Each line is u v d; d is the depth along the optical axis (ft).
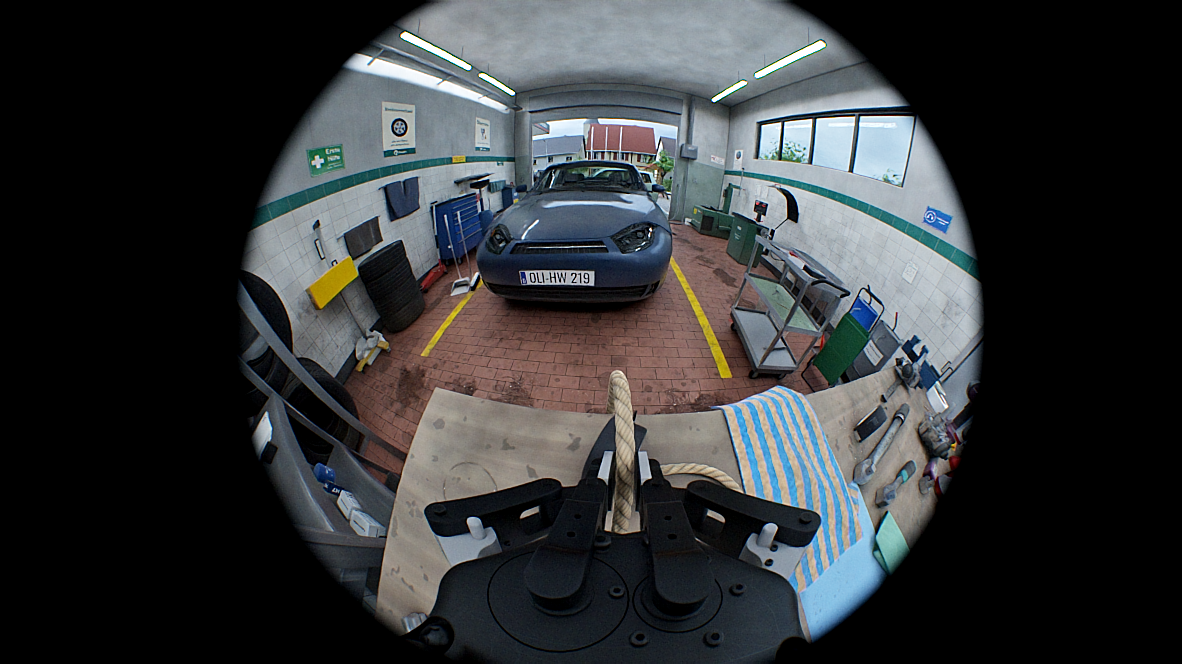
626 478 0.331
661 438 0.706
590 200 5.597
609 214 4.893
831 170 3.604
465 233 8.558
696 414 0.780
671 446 0.679
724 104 8.811
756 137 8.072
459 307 6.171
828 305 5.793
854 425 0.547
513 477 0.551
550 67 5.703
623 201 5.960
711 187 15.167
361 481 0.646
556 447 0.663
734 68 3.529
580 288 4.884
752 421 0.713
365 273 3.204
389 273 3.977
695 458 0.634
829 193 4.333
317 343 1.728
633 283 4.789
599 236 4.319
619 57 4.970
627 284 4.775
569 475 0.587
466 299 6.548
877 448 0.322
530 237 4.273
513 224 4.778
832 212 4.578
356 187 2.047
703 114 10.158
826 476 0.391
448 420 0.663
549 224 4.444
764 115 5.989
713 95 7.888
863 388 0.727
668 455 0.652
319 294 1.422
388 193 3.590
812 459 0.492
